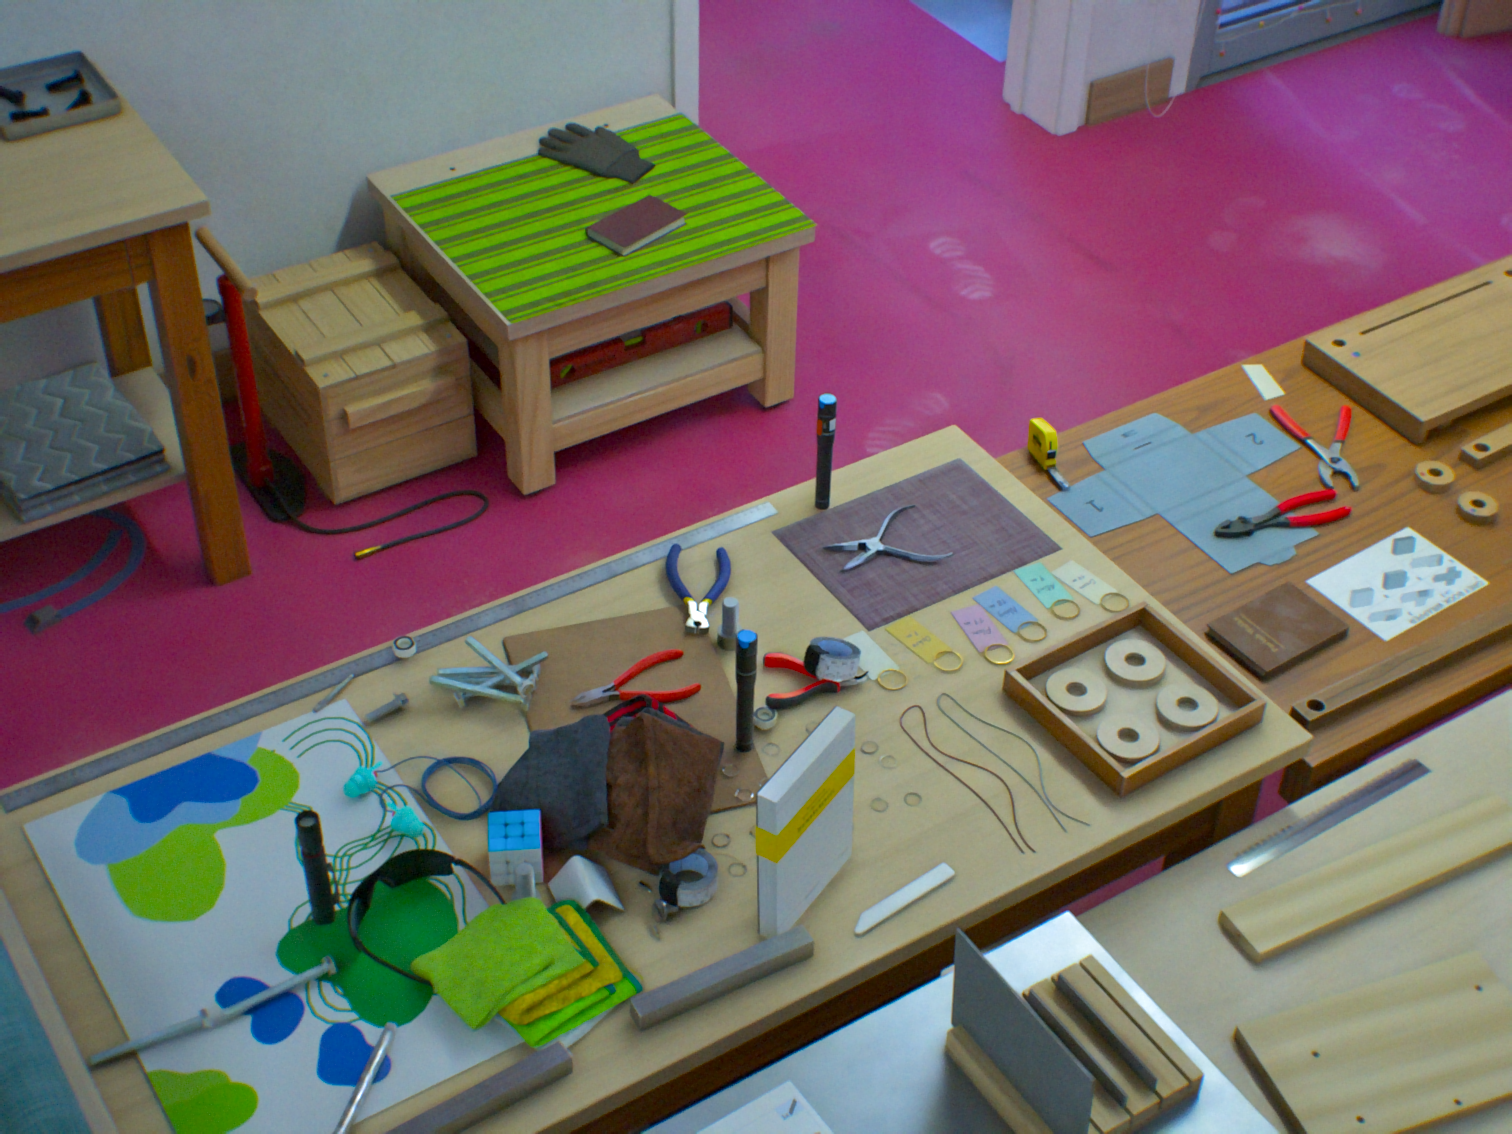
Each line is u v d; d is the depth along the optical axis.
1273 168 5.103
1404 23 5.709
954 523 2.711
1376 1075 2.172
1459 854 2.404
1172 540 2.840
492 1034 2.090
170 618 3.787
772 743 2.404
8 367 3.974
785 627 2.554
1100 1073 1.991
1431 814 2.474
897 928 2.207
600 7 4.246
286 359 3.951
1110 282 4.703
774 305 4.129
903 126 5.207
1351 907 2.340
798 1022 2.234
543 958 2.107
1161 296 4.667
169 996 2.113
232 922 2.186
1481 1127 2.149
